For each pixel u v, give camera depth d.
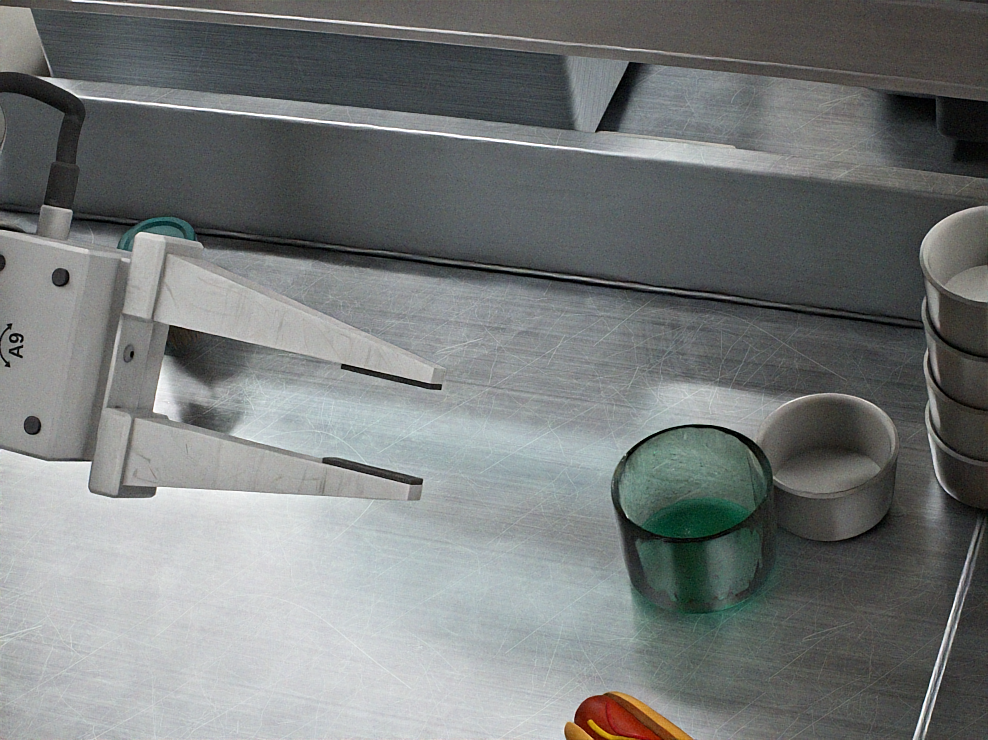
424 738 1.269
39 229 0.836
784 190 1.399
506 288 1.506
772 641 1.282
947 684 1.245
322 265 1.546
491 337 1.477
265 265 1.554
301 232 1.558
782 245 1.429
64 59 1.649
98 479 0.814
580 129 1.546
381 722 1.280
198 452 0.804
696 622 1.299
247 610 1.348
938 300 1.236
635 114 1.610
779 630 1.287
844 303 1.445
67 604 1.370
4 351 0.811
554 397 1.434
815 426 1.358
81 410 0.814
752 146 1.571
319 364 1.481
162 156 1.552
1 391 0.811
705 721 1.251
